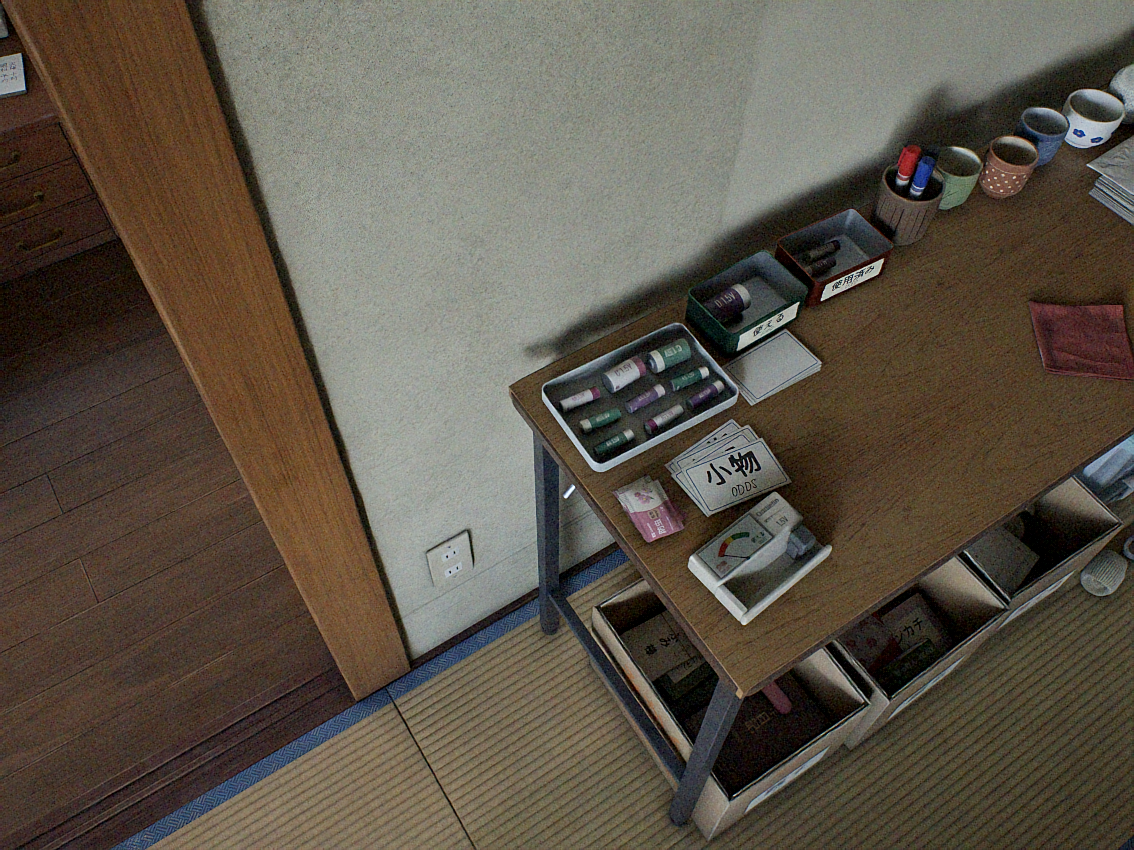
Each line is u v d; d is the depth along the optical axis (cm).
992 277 138.6
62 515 201.9
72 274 240.1
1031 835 167.9
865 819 169.2
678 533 114.9
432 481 142.9
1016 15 142.1
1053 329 132.8
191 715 178.5
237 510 202.9
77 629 187.8
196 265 89.7
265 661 184.4
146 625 188.4
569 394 125.9
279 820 168.3
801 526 110.4
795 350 130.2
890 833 167.9
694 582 111.3
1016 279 138.4
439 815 169.0
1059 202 147.5
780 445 122.0
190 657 184.8
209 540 198.9
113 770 172.8
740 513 116.5
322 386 114.2
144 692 180.9
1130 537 199.1
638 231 127.6
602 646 170.1
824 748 161.7
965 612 173.7
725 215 136.5
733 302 130.5
